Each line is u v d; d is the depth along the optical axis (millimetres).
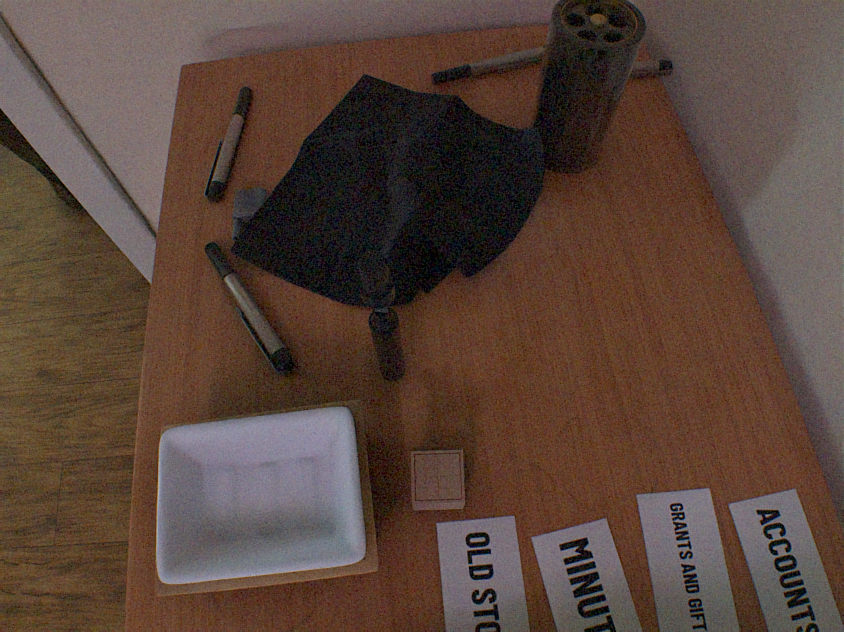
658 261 417
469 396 376
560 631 312
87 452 1089
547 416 369
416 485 320
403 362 366
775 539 329
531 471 353
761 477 346
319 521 321
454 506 330
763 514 336
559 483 350
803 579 318
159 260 429
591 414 368
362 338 396
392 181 450
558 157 439
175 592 293
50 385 1153
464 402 374
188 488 319
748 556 325
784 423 361
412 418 370
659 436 360
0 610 957
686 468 351
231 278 407
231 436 324
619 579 323
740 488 344
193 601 324
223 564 290
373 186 448
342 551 293
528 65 510
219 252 419
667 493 344
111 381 1154
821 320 364
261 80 513
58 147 642
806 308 378
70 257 1294
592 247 424
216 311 408
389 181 452
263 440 329
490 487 350
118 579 983
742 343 387
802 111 356
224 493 327
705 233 427
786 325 402
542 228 432
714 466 351
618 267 416
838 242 340
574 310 401
